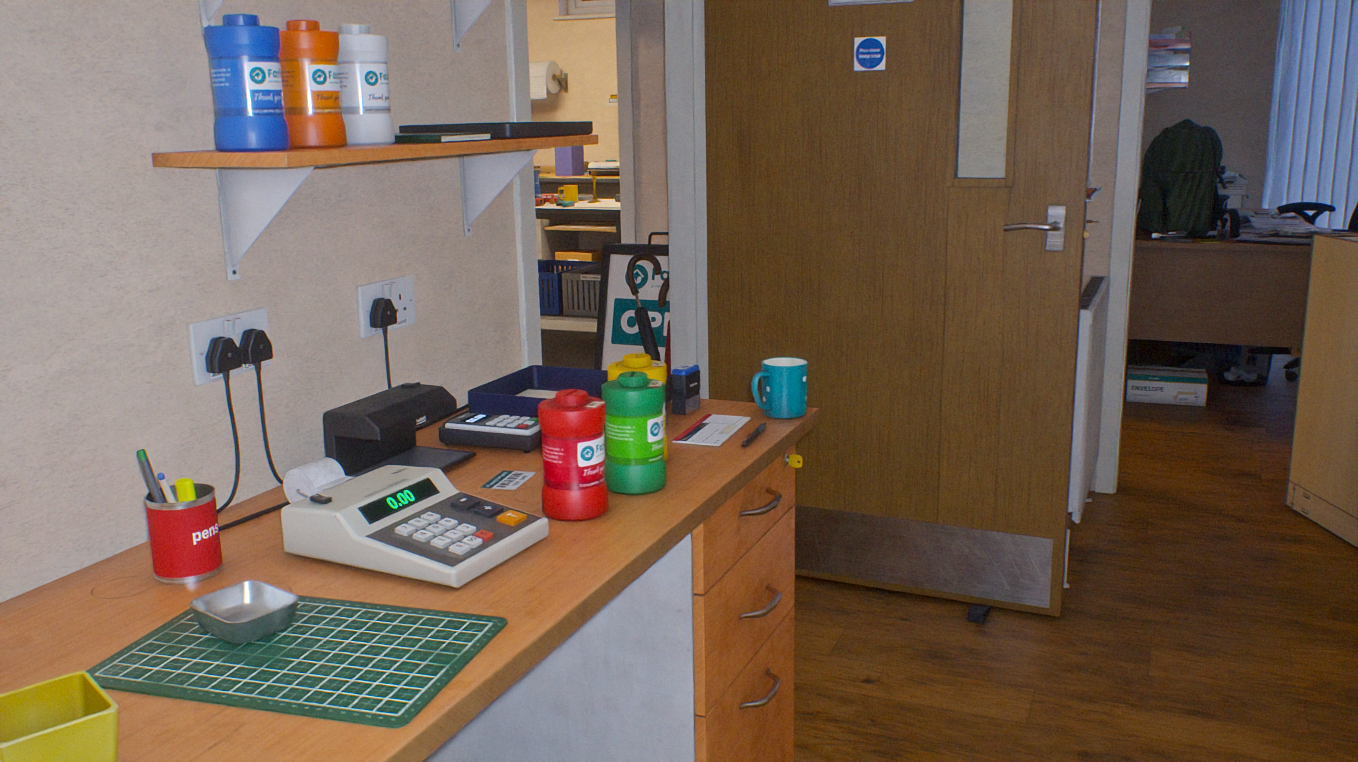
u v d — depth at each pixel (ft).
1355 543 11.667
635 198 14.955
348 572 4.672
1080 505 10.859
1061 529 9.980
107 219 4.836
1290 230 17.343
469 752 6.706
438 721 3.534
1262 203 23.892
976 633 9.935
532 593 4.438
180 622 4.216
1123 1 12.334
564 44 28.657
